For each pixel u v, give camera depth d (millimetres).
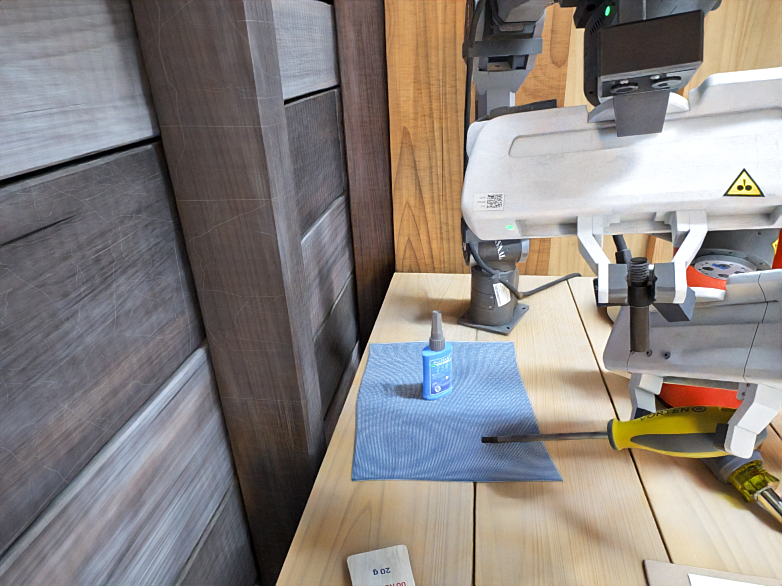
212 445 529
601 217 290
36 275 311
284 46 692
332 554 428
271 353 497
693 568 399
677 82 241
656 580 392
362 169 1025
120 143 381
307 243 812
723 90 274
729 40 1905
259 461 562
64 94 328
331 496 484
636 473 494
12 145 293
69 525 341
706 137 279
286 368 502
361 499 480
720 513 449
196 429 497
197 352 502
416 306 835
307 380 523
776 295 333
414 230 989
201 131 413
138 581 415
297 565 420
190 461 488
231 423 544
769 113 272
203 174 428
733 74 273
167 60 393
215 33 379
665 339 415
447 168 929
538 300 836
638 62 228
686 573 396
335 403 1007
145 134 409
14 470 300
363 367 680
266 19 398
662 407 581
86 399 355
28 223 305
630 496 470
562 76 838
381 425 572
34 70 306
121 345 389
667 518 446
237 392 525
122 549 395
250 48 380
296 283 483
